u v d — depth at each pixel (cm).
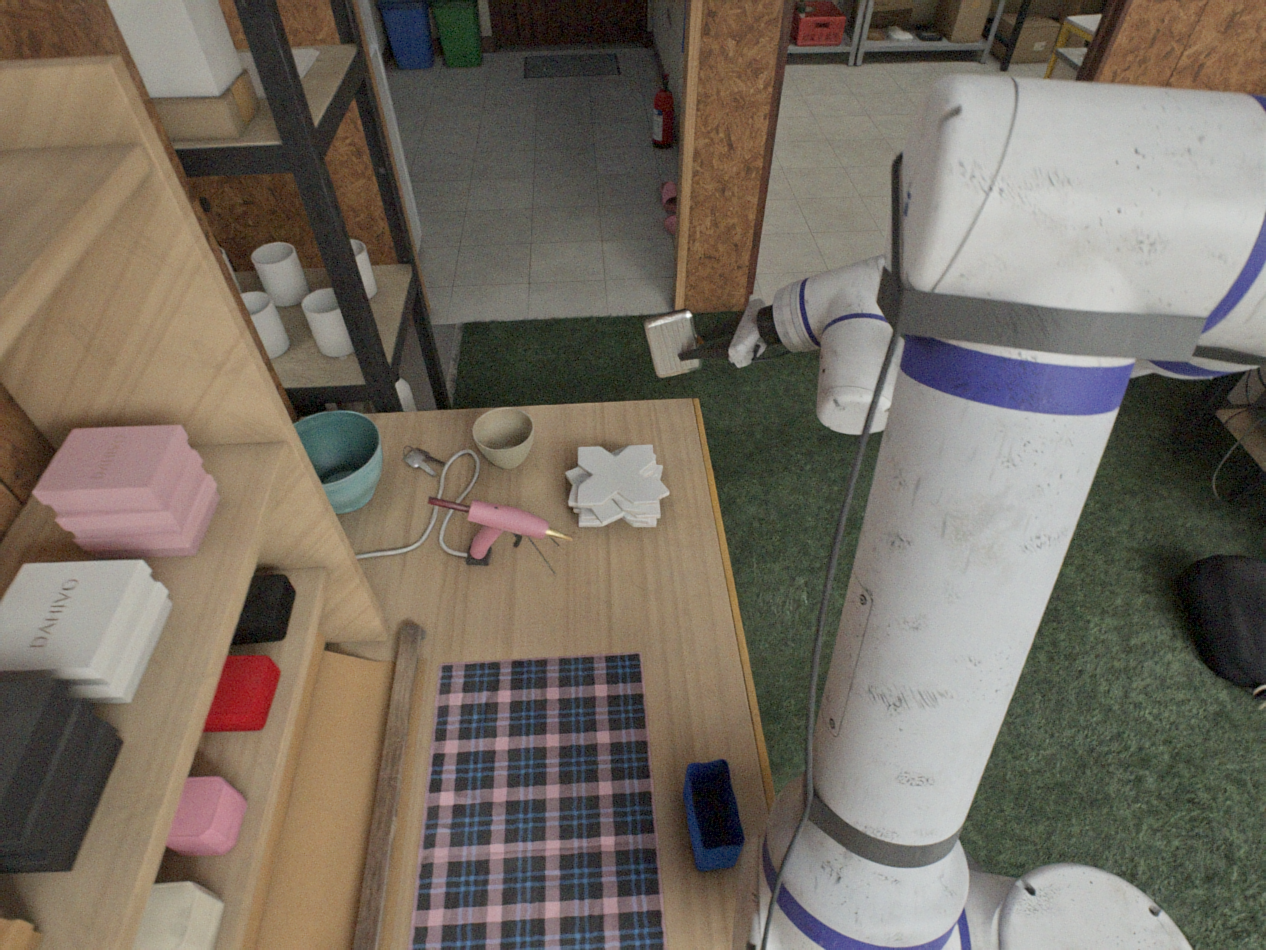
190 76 92.9
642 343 289.0
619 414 130.5
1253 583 185.1
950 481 39.8
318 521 80.8
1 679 49.4
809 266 325.0
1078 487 39.2
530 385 272.4
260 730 73.6
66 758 45.3
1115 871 161.1
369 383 128.9
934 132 34.9
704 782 84.8
